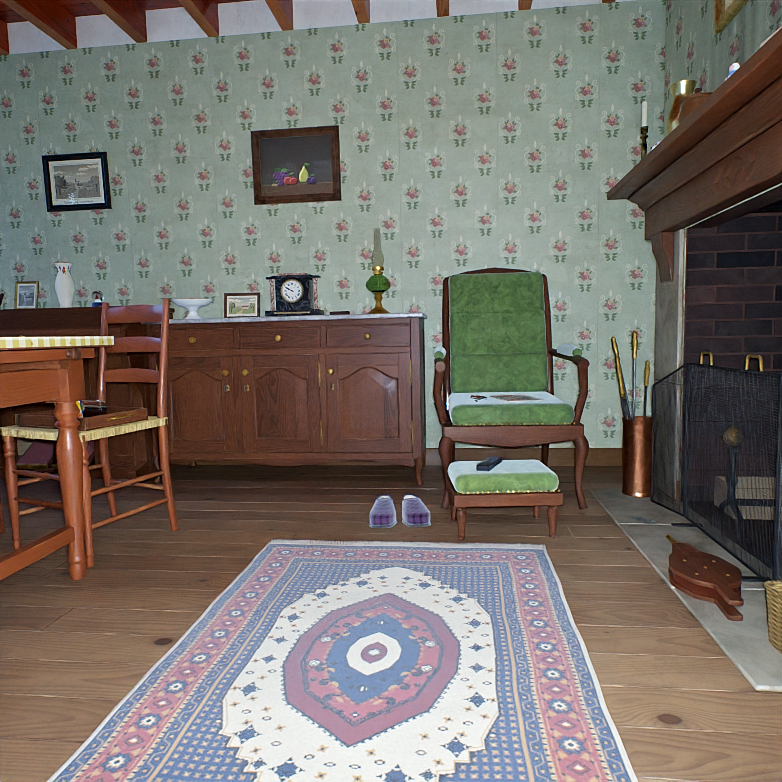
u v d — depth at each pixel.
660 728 1.126
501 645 1.425
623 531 2.210
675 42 2.562
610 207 3.204
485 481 2.146
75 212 3.561
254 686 1.280
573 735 1.102
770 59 1.369
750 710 1.171
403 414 2.974
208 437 3.112
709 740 1.089
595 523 2.331
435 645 1.432
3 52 3.495
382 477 3.170
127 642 1.492
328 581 1.821
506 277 3.125
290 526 2.381
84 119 3.502
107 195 3.505
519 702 1.204
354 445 3.018
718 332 2.487
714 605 1.592
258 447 3.079
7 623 1.608
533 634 1.473
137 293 3.561
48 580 1.895
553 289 3.278
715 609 1.569
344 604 1.662
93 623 1.597
